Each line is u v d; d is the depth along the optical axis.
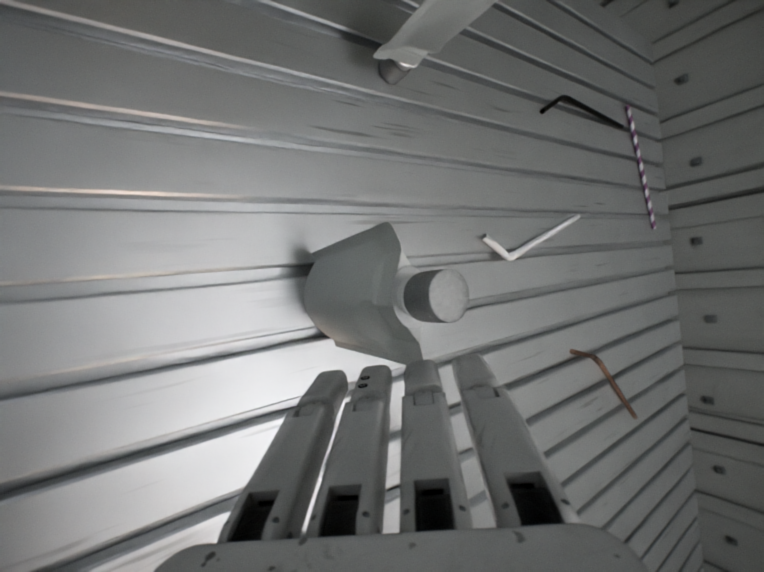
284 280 0.227
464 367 0.132
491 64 0.355
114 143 0.181
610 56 0.506
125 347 0.180
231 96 0.215
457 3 0.199
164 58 0.196
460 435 0.306
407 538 0.057
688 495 0.587
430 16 0.209
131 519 0.178
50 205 0.176
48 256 0.165
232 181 0.212
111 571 0.173
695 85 0.623
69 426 0.167
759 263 0.587
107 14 0.182
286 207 0.243
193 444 0.195
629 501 0.482
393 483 0.266
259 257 0.219
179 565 0.059
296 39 0.240
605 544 0.051
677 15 0.630
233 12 0.218
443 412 0.102
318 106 0.247
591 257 0.447
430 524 0.069
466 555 0.053
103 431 0.173
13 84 0.162
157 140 0.192
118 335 0.179
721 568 0.685
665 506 0.535
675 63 0.641
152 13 0.194
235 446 0.206
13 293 0.167
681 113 0.644
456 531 0.056
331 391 0.130
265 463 0.092
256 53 0.224
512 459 0.080
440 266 0.303
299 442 0.099
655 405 0.533
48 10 0.170
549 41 0.417
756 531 0.636
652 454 0.518
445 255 0.314
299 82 0.249
